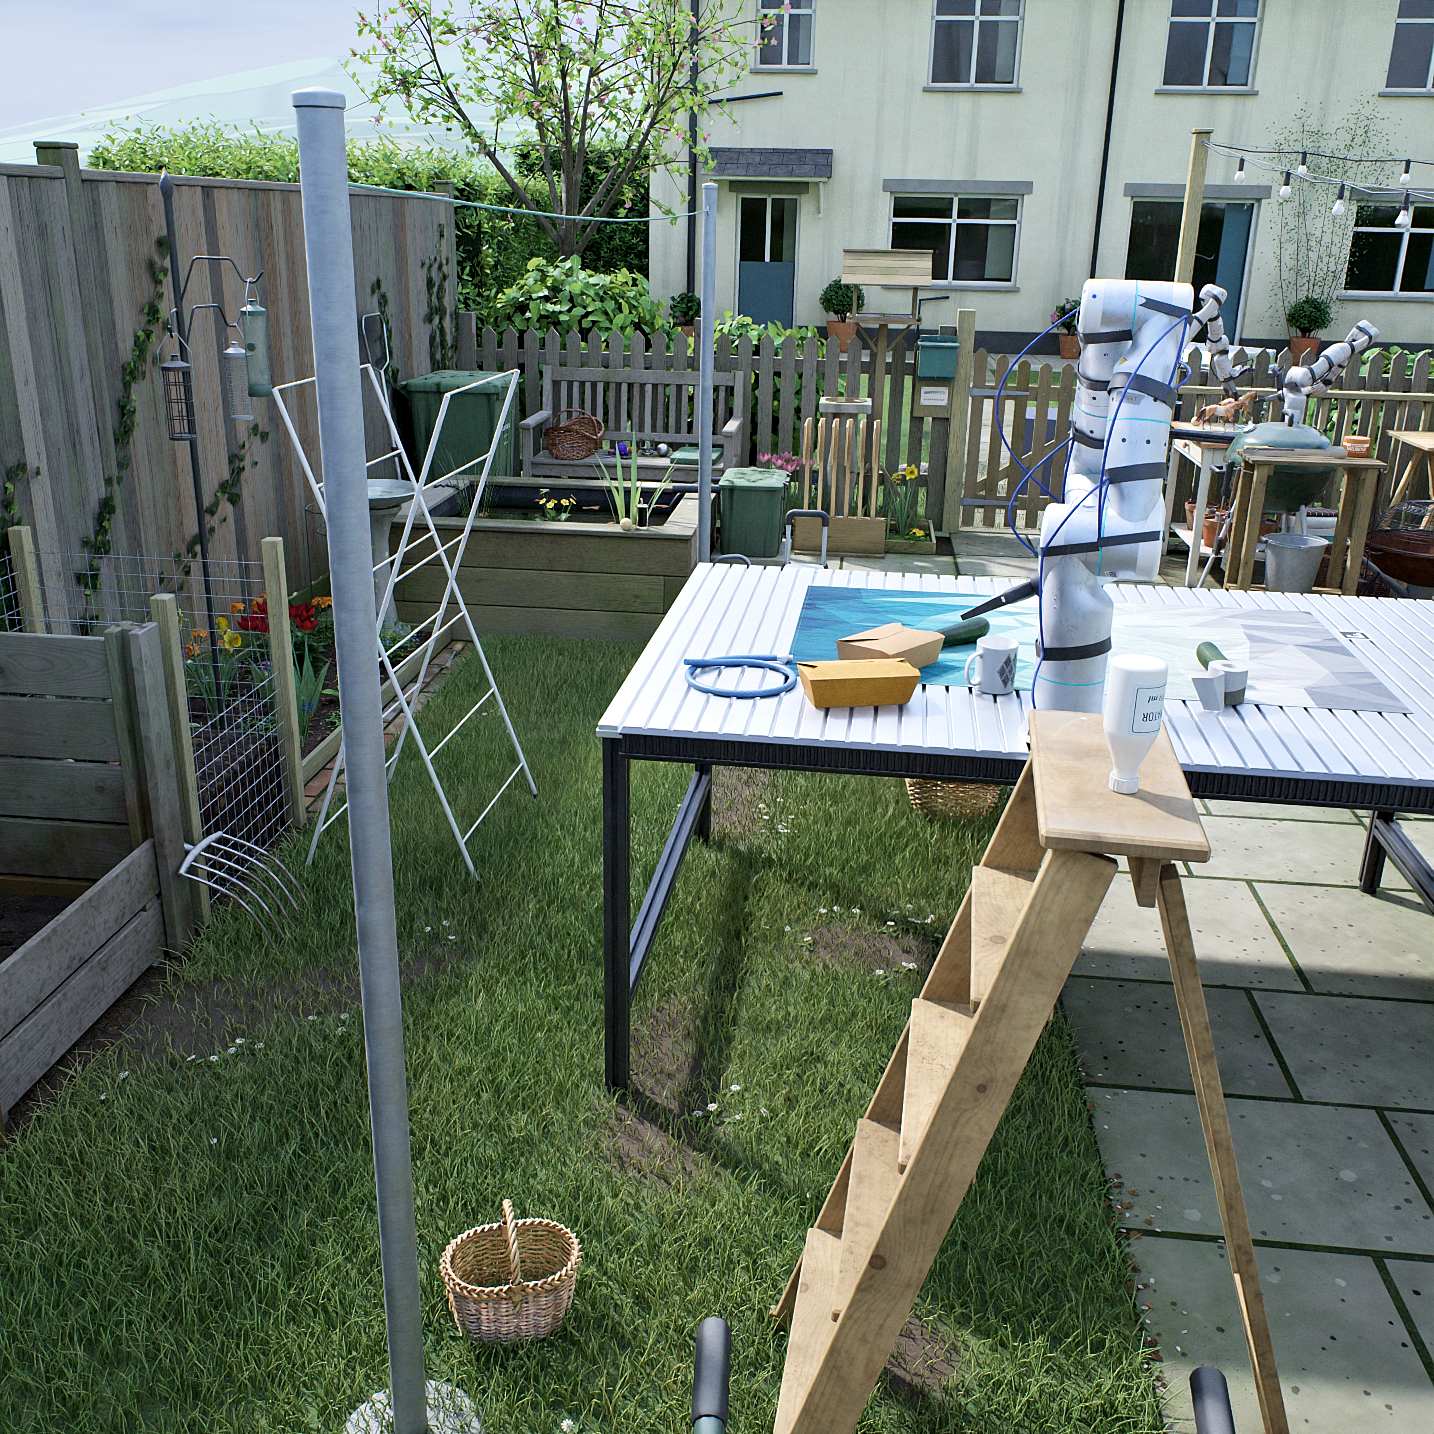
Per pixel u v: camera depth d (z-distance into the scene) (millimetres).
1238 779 2389
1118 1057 2996
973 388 7762
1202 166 7011
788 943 3441
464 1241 2244
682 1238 2438
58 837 3283
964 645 3066
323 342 1480
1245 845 4043
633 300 8820
